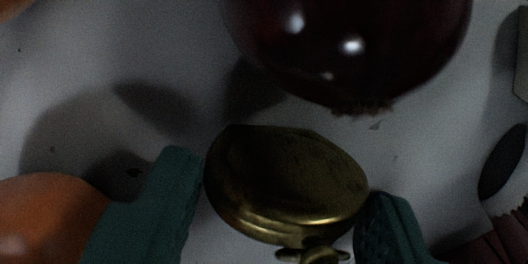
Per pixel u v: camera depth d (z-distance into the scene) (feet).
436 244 0.578
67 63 0.284
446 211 0.528
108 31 0.282
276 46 0.165
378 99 0.179
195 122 0.346
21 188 0.227
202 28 0.303
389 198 0.268
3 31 0.241
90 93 0.305
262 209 0.231
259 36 0.168
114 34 0.285
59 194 0.238
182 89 0.326
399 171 0.445
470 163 0.484
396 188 0.460
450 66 0.383
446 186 0.492
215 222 0.415
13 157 0.309
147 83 0.315
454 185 0.498
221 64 0.323
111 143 0.335
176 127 0.344
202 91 0.332
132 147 0.343
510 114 0.461
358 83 0.165
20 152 0.309
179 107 0.334
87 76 0.296
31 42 0.260
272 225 0.229
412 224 0.234
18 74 0.269
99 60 0.292
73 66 0.287
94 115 0.316
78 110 0.309
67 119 0.310
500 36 0.381
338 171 0.291
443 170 0.471
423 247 0.213
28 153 0.313
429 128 0.422
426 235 0.547
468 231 0.599
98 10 0.270
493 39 0.380
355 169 0.301
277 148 0.310
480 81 0.408
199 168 0.246
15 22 0.242
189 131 0.349
